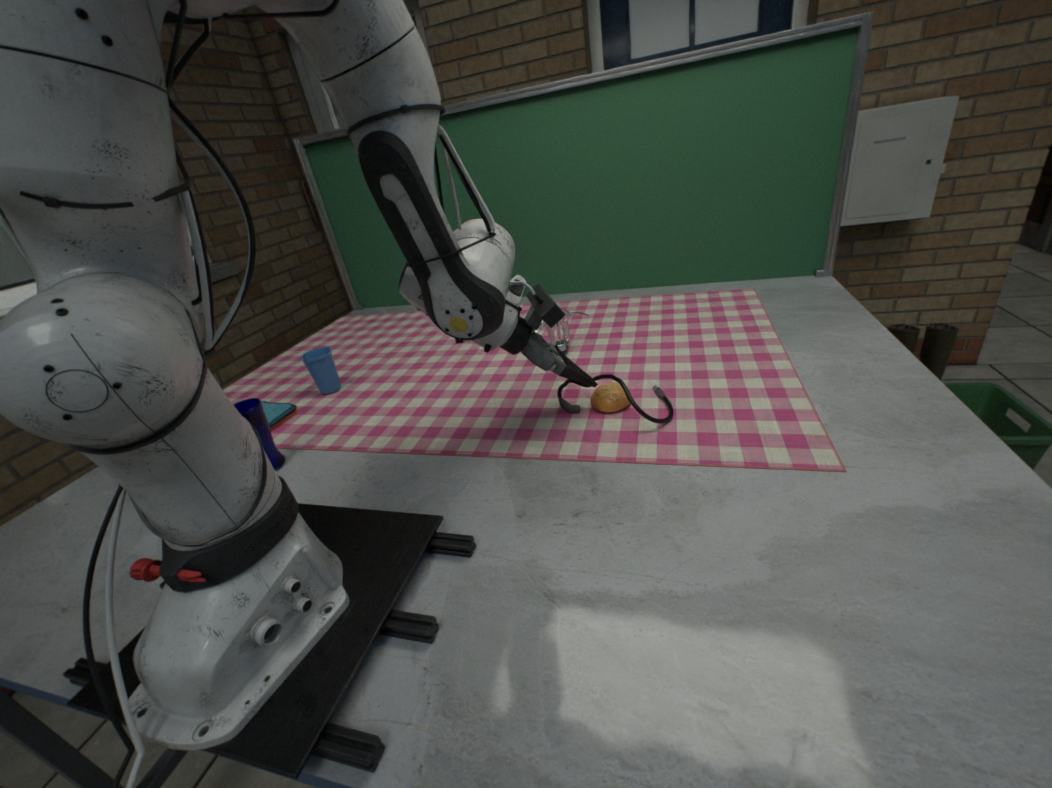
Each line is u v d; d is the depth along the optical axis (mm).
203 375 367
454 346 1223
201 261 384
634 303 1294
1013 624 410
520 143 1297
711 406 784
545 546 574
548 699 416
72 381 278
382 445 842
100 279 341
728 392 814
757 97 1108
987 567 460
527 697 421
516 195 1371
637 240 1344
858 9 1761
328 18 391
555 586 520
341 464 811
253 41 2406
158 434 338
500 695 426
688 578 502
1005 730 346
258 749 394
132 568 425
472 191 577
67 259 358
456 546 572
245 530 437
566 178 1311
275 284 2514
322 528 631
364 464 799
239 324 2305
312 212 2751
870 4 1746
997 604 427
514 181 1352
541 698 418
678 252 1330
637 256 1366
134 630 560
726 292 1255
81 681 490
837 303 1078
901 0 1720
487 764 380
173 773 1209
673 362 946
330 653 463
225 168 405
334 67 419
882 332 920
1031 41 1685
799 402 754
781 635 433
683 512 587
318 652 466
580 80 1172
